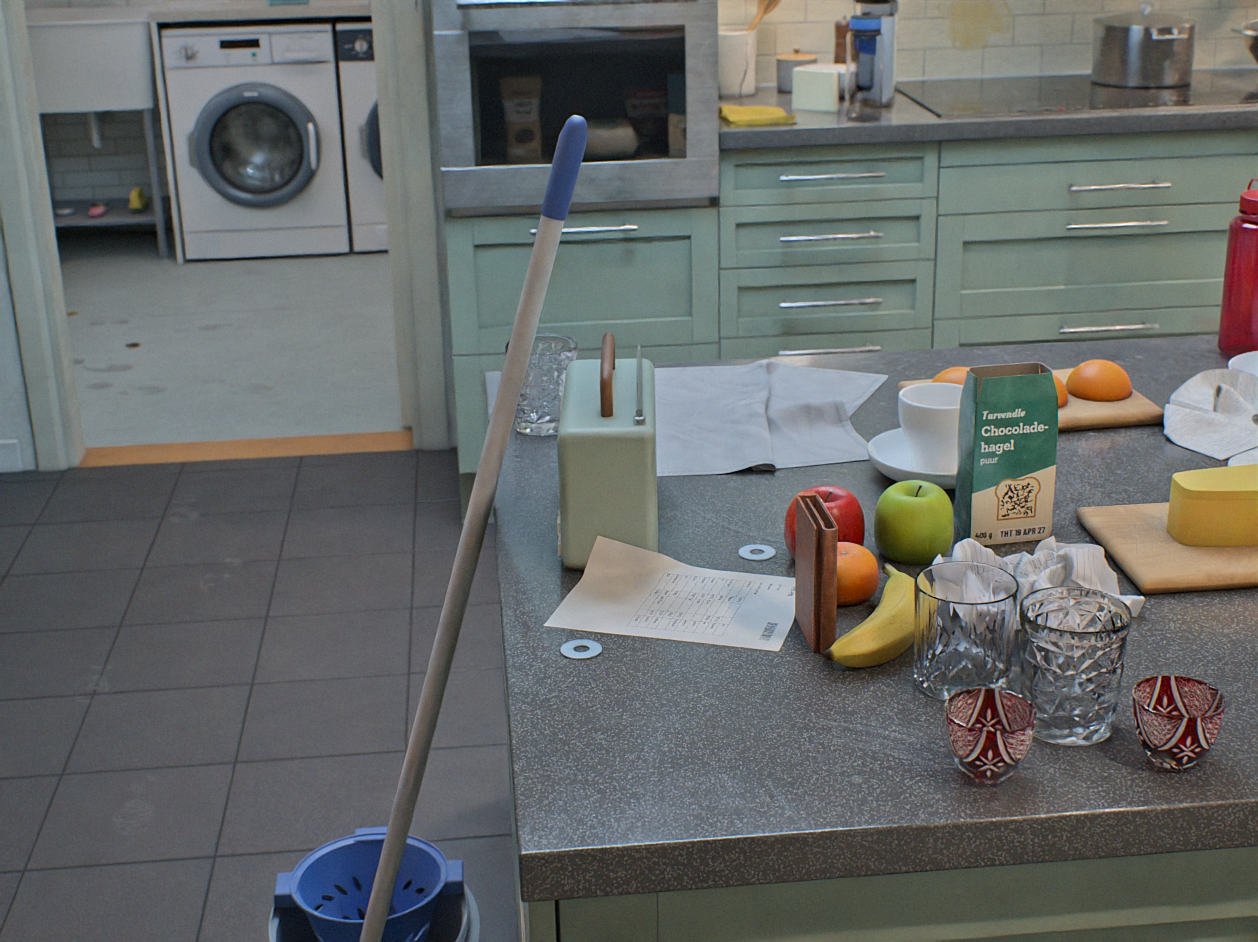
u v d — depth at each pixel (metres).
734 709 1.390
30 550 4.050
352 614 3.693
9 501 4.342
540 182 3.794
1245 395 2.046
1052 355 2.243
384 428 4.791
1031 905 1.288
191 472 4.509
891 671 1.445
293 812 2.971
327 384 5.166
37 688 3.411
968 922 1.287
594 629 1.528
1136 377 2.152
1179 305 4.066
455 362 3.938
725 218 3.887
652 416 1.640
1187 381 2.032
